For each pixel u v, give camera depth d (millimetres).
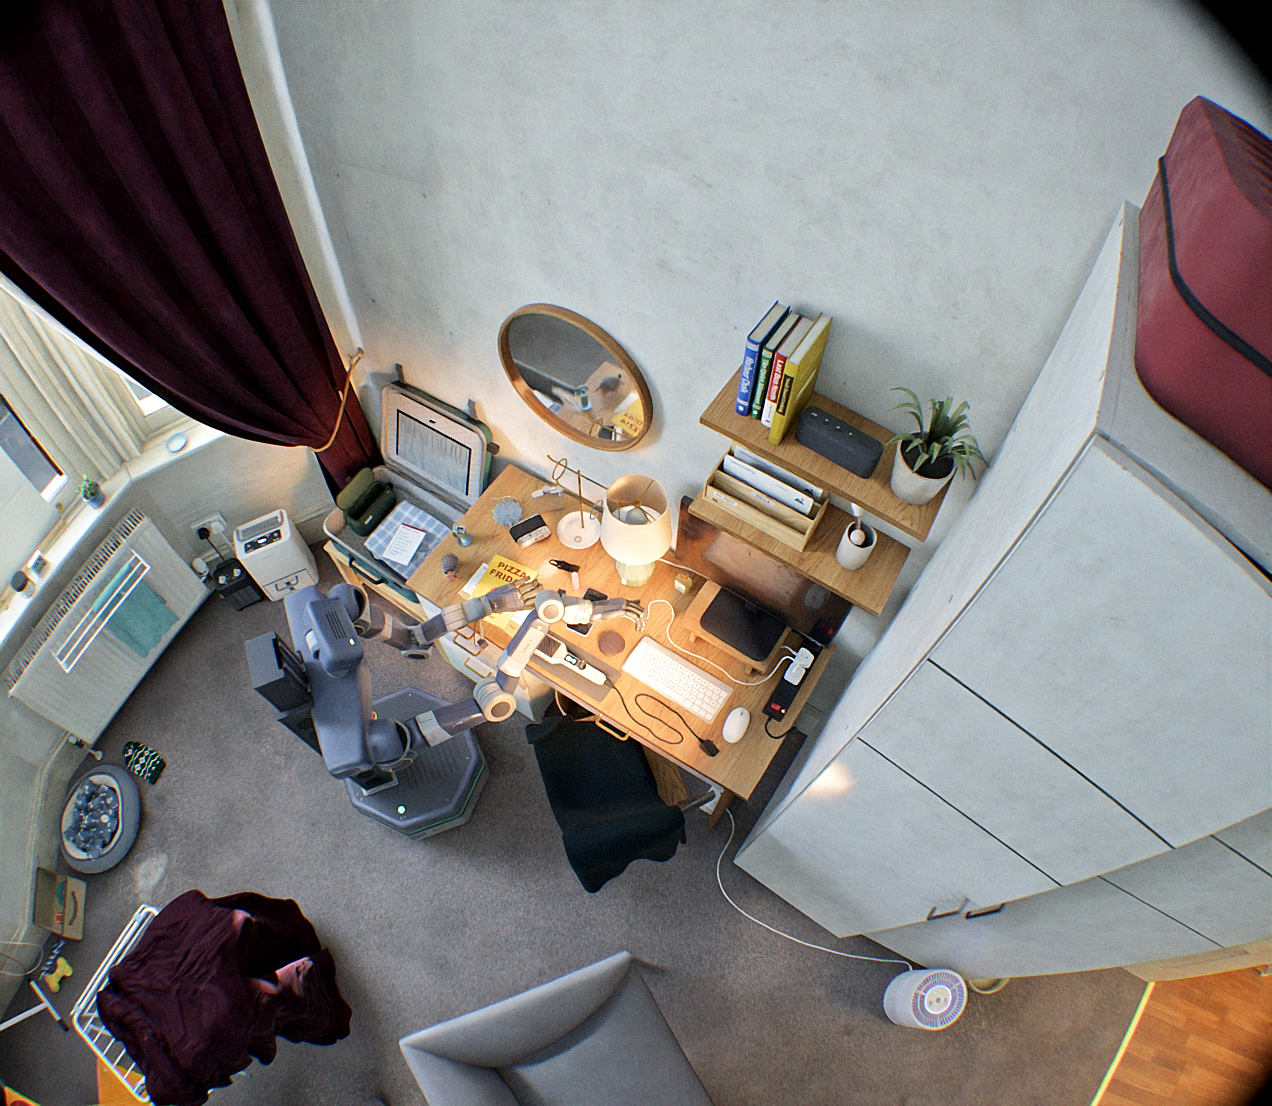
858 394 1452
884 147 985
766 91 1019
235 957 1765
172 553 2694
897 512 1372
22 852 2302
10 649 2192
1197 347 474
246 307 2065
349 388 2605
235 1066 1702
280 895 2534
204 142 1477
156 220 1480
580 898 2556
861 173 1051
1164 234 532
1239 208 366
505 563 2340
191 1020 1611
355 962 2422
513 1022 1732
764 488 1703
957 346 1206
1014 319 1083
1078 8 590
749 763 2036
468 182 1587
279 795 2729
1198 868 855
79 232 1346
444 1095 1619
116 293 1584
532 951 2461
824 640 1950
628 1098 1793
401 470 2739
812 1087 2172
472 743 2592
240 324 1925
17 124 953
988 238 998
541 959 2447
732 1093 2181
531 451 2439
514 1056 1757
